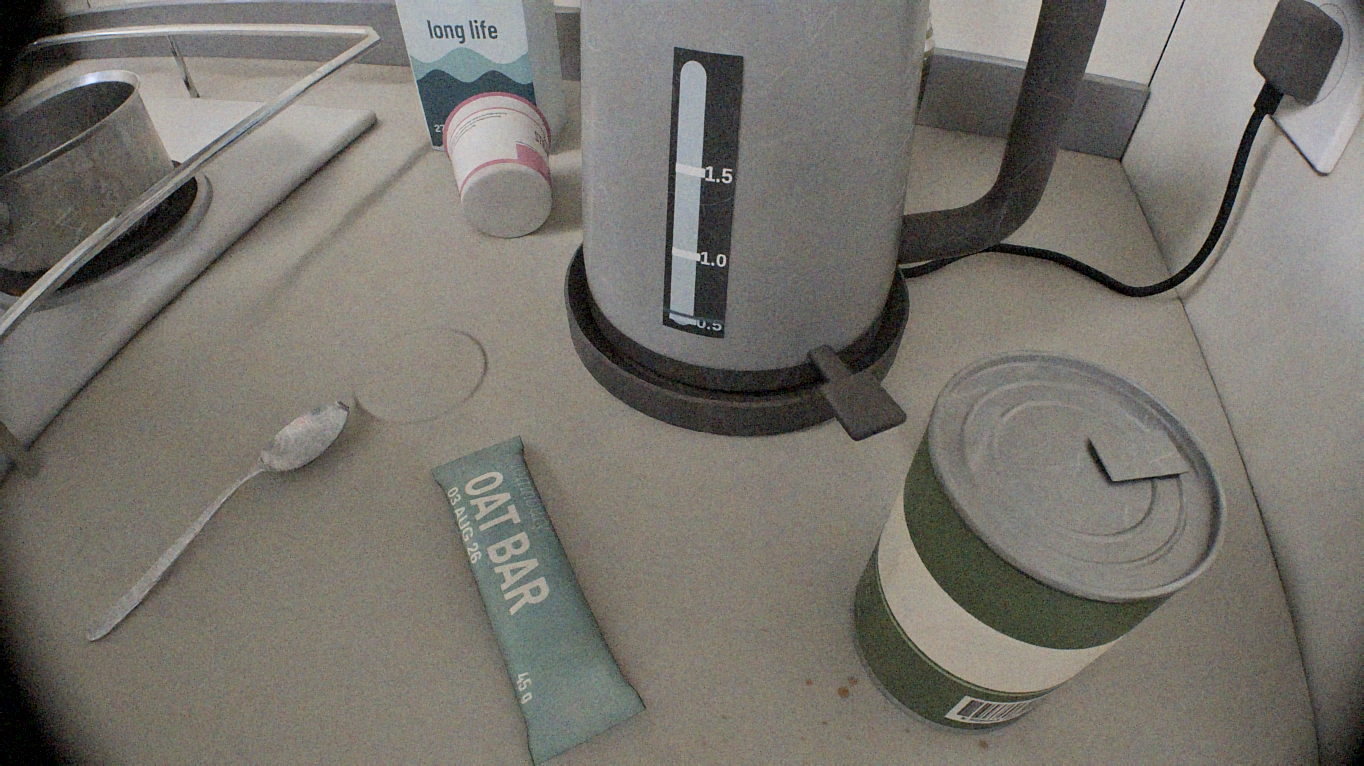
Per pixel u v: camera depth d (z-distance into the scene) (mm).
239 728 206
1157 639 237
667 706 221
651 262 262
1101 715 218
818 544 265
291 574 248
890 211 266
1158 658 232
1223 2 367
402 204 427
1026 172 278
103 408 301
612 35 220
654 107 222
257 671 221
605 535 265
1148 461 162
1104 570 144
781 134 218
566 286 337
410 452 291
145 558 247
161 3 586
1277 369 287
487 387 318
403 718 214
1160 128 443
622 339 302
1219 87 367
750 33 197
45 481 269
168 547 252
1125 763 207
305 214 419
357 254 389
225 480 276
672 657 232
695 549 262
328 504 270
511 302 362
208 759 198
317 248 393
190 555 250
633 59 217
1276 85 265
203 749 200
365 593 244
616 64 225
